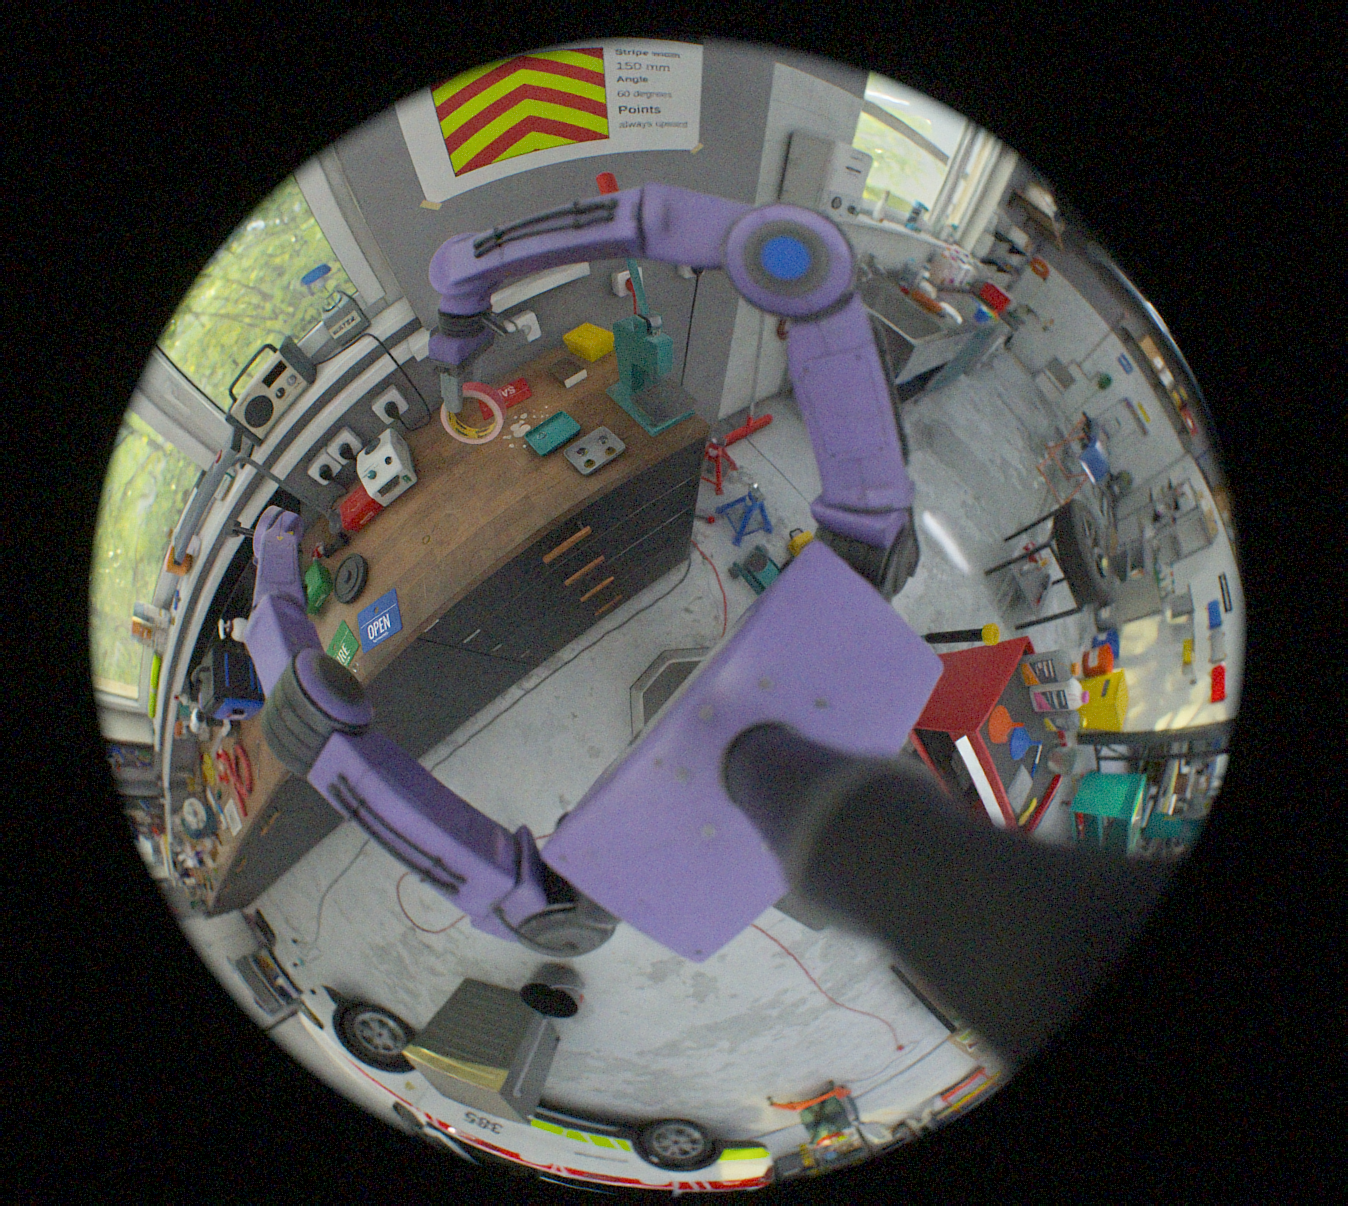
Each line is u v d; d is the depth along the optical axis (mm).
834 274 128
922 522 1748
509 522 686
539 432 735
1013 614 1625
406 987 998
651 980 1182
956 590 1655
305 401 414
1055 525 1078
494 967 1156
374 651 622
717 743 221
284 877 1088
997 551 1724
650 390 695
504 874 201
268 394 318
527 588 892
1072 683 549
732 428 1860
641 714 1277
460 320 247
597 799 214
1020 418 2124
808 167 381
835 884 61
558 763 1463
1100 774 1026
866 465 237
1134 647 1097
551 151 231
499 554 670
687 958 183
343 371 446
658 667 1333
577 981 1122
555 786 1439
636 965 1210
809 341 182
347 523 634
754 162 385
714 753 220
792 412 1903
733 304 1011
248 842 501
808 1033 1002
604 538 948
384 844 164
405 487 696
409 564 667
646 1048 1006
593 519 824
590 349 748
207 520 355
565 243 160
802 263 128
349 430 596
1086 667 1476
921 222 720
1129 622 1272
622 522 936
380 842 163
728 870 201
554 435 732
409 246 292
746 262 142
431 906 1236
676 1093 812
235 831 425
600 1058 956
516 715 1508
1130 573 1220
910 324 1205
